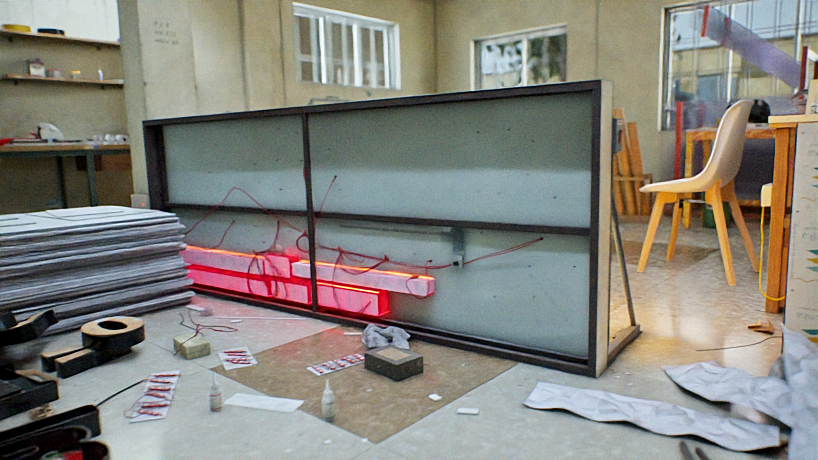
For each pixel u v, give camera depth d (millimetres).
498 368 1884
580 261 1859
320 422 1548
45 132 4186
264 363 1987
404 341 2119
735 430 1423
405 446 1412
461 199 2090
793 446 1249
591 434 1444
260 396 1715
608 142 1728
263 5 5901
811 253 1705
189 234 3127
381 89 7366
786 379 1559
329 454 1385
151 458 1391
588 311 1866
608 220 1775
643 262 3169
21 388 1808
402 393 1715
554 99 1838
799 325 1749
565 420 1520
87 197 4865
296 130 2539
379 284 2302
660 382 1739
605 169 1721
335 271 2437
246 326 2410
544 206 1907
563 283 1904
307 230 2583
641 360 1916
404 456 1367
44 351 2174
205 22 5532
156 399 1715
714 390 1593
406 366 1818
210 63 5602
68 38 4484
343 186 2420
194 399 1715
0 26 4326
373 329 2140
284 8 6187
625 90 6435
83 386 1835
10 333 1988
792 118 2228
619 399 1627
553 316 1940
